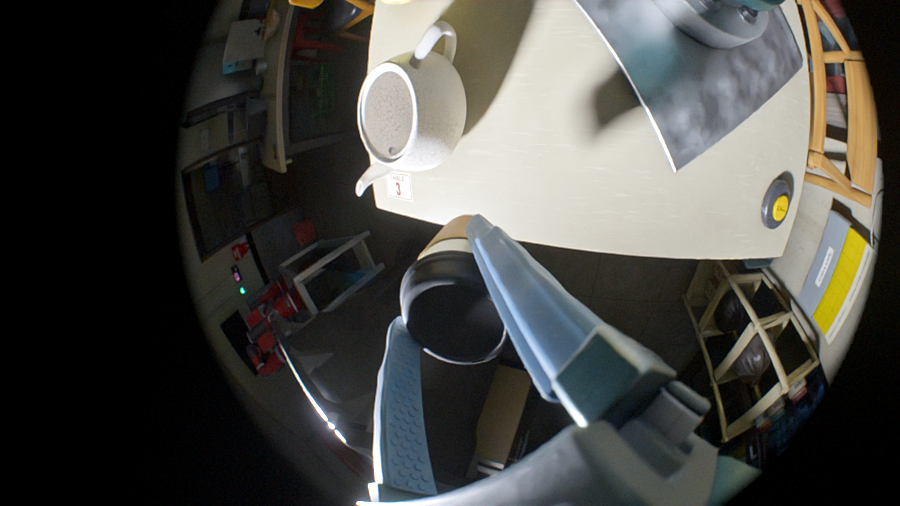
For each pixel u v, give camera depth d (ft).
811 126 0.737
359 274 5.782
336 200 5.112
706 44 0.478
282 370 2.954
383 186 1.016
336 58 3.868
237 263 2.410
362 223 4.900
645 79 0.589
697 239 0.695
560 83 0.694
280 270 3.395
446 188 0.908
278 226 5.001
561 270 3.669
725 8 0.329
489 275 0.207
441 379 1.716
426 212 0.973
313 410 3.481
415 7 0.730
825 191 0.751
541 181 0.797
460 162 0.859
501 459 2.168
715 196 0.638
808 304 0.635
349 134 2.949
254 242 3.571
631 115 0.662
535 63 0.695
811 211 0.998
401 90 0.795
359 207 4.768
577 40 0.641
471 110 0.793
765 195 0.550
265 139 1.822
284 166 1.690
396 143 0.831
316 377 0.906
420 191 0.951
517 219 0.859
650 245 0.752
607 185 0.741
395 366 0.223
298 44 2.479
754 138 0.534
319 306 4.420
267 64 1.426
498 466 1.980
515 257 0.193
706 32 0.413
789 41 0.312
